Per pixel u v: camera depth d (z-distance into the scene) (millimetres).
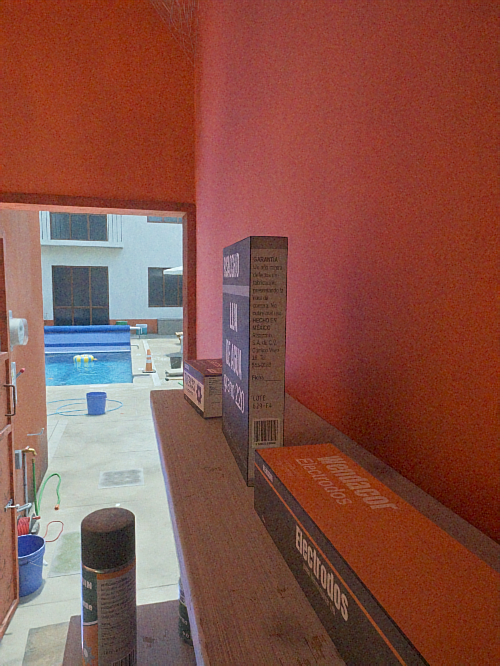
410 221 408
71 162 1545
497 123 313
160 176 1615
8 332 2596
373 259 470
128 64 1554
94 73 1533
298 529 264
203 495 374
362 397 496
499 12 311
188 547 301
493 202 317
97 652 585
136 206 1605
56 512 3858
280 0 735
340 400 548
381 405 459
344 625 211
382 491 280
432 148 378
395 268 432
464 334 345
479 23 329
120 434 5799
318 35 595
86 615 587
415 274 402
